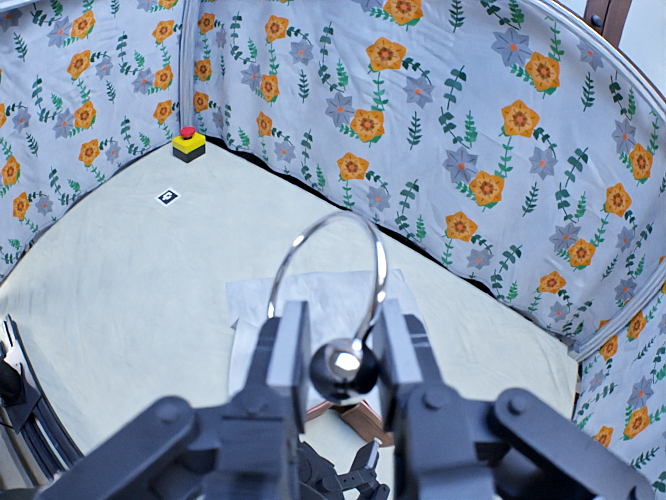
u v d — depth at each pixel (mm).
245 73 612
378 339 84
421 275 607
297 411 65
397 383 60
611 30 220
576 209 396
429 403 51
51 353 306
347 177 639
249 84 633
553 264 491
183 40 552
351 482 162
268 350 76
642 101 190
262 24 504
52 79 280
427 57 414
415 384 61
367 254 616
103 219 529
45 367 282
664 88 186
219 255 541
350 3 389
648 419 160
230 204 633
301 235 123
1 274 312
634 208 306
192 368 394
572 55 252
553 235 450
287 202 671
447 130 481
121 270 466
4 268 321
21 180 330
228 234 578
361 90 498
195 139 688
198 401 364
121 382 340
